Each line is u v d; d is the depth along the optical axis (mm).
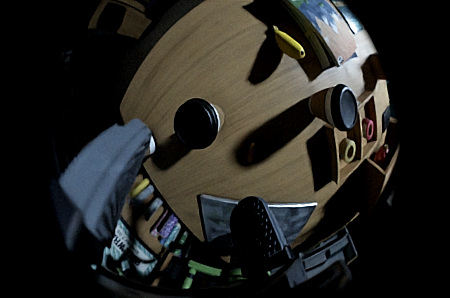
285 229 274
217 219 320
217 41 181
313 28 86
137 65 1005
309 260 683
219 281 2378
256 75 189
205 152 268
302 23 103
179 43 197
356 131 128
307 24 92
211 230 351
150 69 234
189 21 171
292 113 193
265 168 243
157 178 351
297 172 226
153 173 350
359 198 147
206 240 411
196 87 225
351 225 862
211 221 331
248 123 224
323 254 596
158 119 275
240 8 138
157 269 378
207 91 223
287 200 254
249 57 180
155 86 247
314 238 279
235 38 171
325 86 149
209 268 238
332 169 183
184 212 372
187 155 284
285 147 218
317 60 136
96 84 1425
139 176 626
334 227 238
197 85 223
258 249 55
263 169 245
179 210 377
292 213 249
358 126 116
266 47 163
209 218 327
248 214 79
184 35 188
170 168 316
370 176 96
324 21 61
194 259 2446
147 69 236
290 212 250
